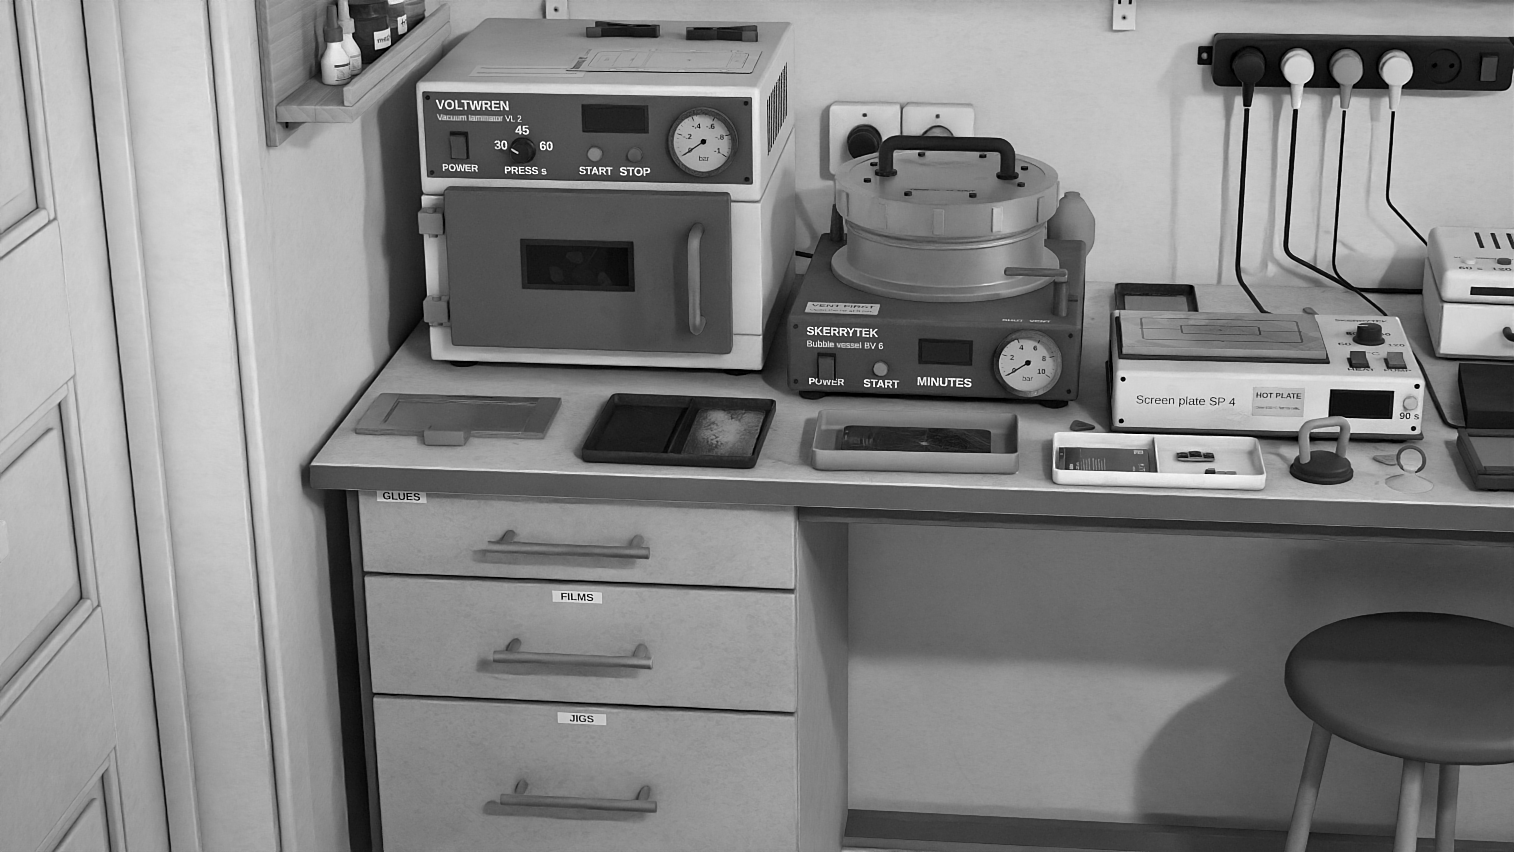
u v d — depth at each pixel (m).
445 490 2.504
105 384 2.291
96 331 2.265
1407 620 2.804
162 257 2.290
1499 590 3.133
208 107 2.235
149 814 2.439
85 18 2.207
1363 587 3.153
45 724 2.180
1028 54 2.970
